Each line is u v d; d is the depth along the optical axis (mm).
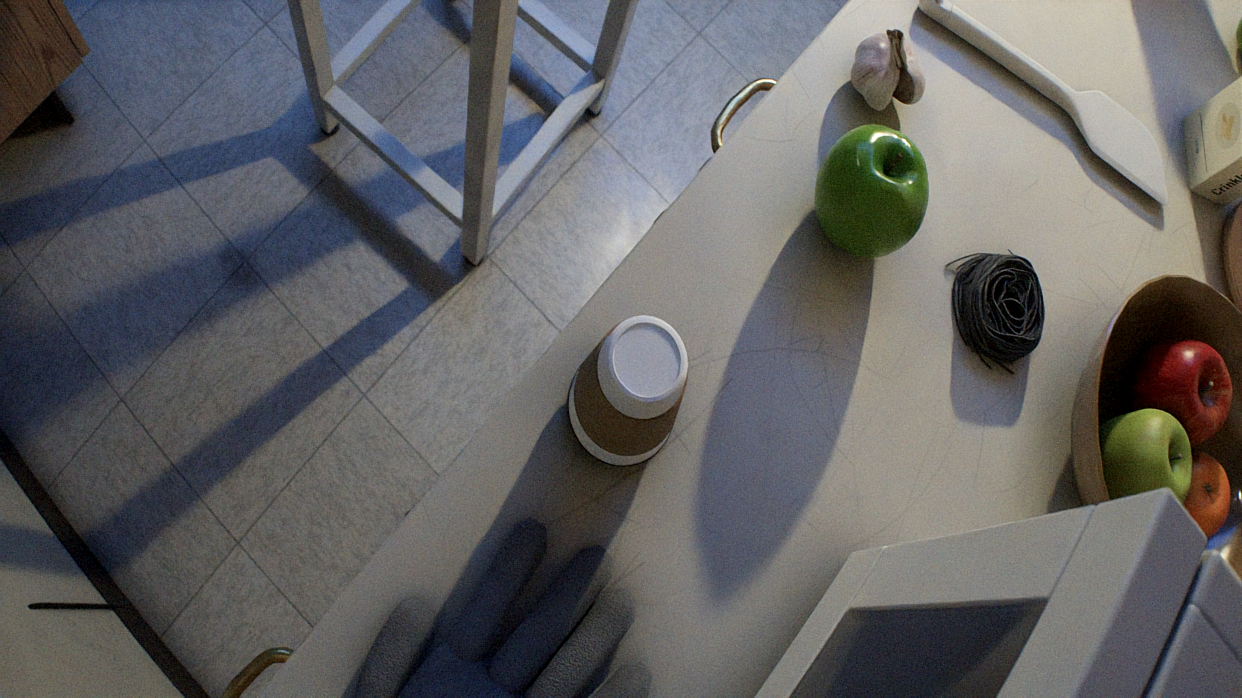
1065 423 604
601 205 1565
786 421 560
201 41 1485
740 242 582
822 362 574
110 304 1351
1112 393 607
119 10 1466
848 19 644
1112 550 281
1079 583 287
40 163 1374
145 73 1450
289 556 1327
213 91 1469
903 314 595
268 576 1313
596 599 511
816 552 544
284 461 1358
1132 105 695
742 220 586
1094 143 659
